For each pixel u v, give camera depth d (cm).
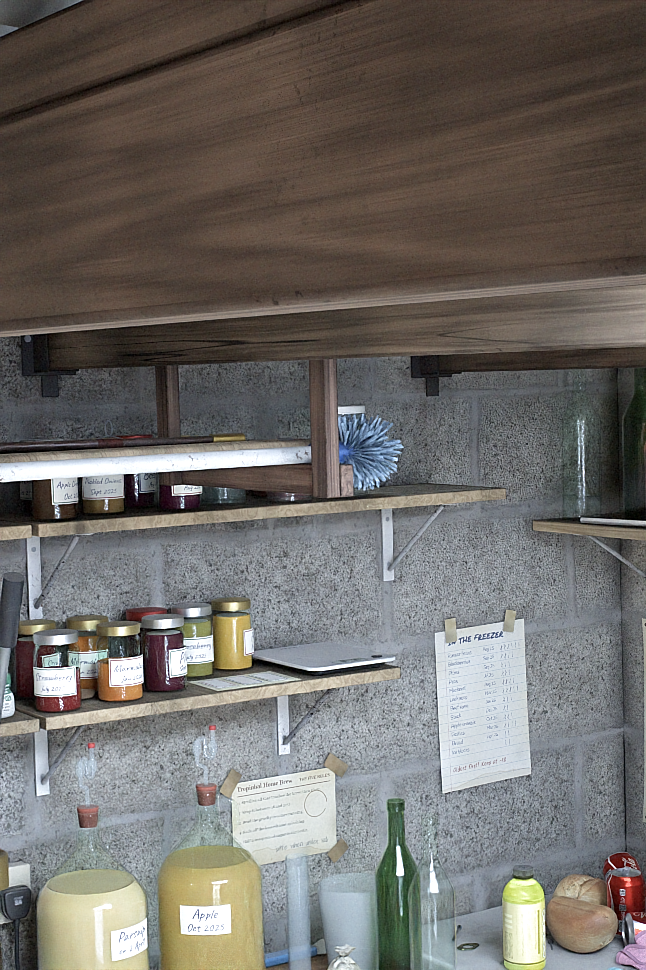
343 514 308.4
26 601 276.0
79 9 65.5
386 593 314.0
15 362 273.7
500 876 330.7
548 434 333.5
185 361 234.6
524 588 331.6
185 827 293.2
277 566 301.3
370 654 290.3
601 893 311.8
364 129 50.1
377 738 314.1
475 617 325.4
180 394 289.8
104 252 64.2
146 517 261.1
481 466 325.0
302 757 305.5
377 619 313.3
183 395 290.1
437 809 322.2
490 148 45.4
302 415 303.1
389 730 315.5
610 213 41.8
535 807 335.0
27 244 69.9
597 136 42.0
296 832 304.9
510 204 44.9
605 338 166.1
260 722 300.5
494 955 298.2
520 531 330.6
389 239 49.4
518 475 329.9
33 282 69.6
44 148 68.0
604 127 41.8
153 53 60.9
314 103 52.1
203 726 294.3
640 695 342.2
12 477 201.8
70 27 66.2
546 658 335.2
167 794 291.0
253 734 299.8
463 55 46.1
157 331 240.7
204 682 277.4
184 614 281.5
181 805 292.5
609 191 41.8
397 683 316.1
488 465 325.9
